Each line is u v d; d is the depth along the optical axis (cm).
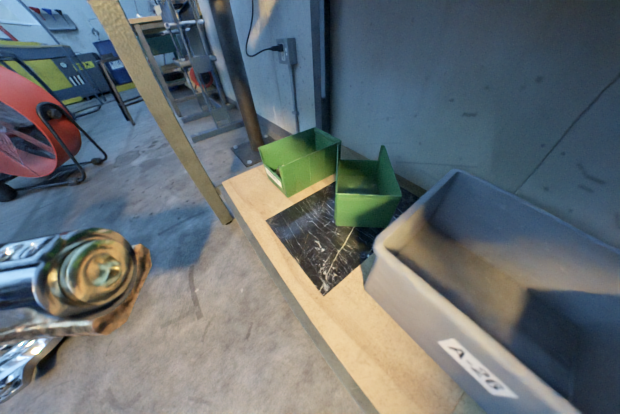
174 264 64.1
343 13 52.6
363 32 51.3
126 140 150.5
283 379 41.5
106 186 100.9
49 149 94.9
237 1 93.3
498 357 14.9
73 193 97.5
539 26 25.3
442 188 34.2
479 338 16.2
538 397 12.9
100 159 119.9
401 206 53.5
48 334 24.8
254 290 57.6
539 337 27.9
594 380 21.4
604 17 20.8
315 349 46.1
